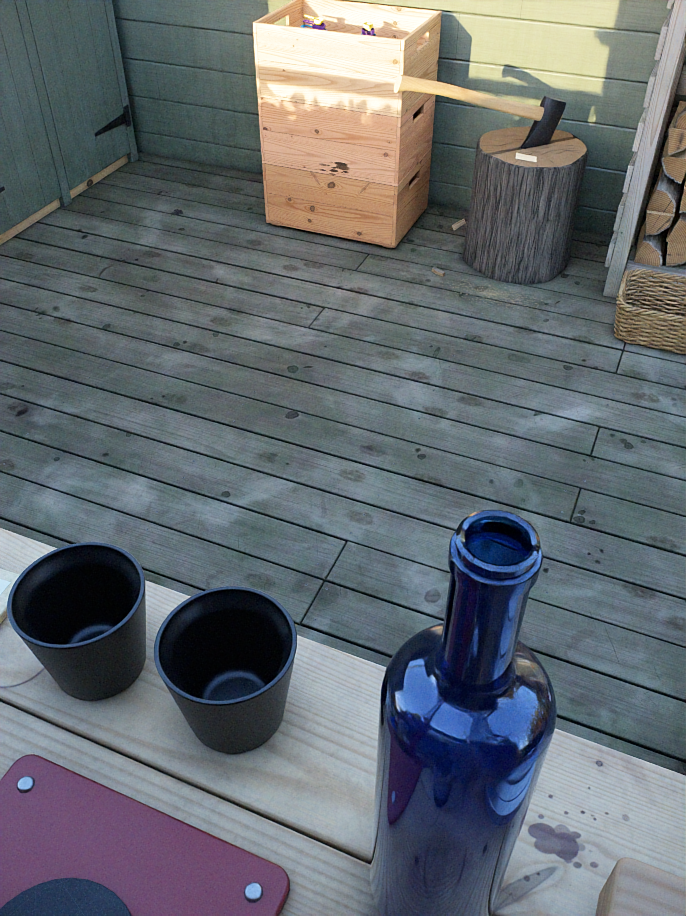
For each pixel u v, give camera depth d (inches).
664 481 78.04
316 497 76.71
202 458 80.83
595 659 63.36
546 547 71.92
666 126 101.44
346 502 76.19
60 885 18.64
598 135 107.02
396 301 102.69
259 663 22.45
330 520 74.50
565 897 18.83
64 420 85.33
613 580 69.15
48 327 98.34
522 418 85.11
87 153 123.72
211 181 128.94
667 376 90.36
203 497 76.76
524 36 103.15
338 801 20.53
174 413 86.05
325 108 102.82
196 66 123.82
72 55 115.42
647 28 97.26
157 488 77.70
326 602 67.62
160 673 19.53
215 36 119.64
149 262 109.91
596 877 19.15
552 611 66.77
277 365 92.31
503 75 107.05
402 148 103.28
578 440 82.48
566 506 75.63
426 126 109.94
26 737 21.87
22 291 104.51
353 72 98.54
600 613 66.62
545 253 102.59
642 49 98.85
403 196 108.87
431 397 87.82
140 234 115.86
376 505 75.93
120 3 122.36
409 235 115.17
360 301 102.31
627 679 62.05
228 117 127.05
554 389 88.73
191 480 78.52
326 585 68.94
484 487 77.56
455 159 116.74
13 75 106.67
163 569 70.33
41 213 119.36
